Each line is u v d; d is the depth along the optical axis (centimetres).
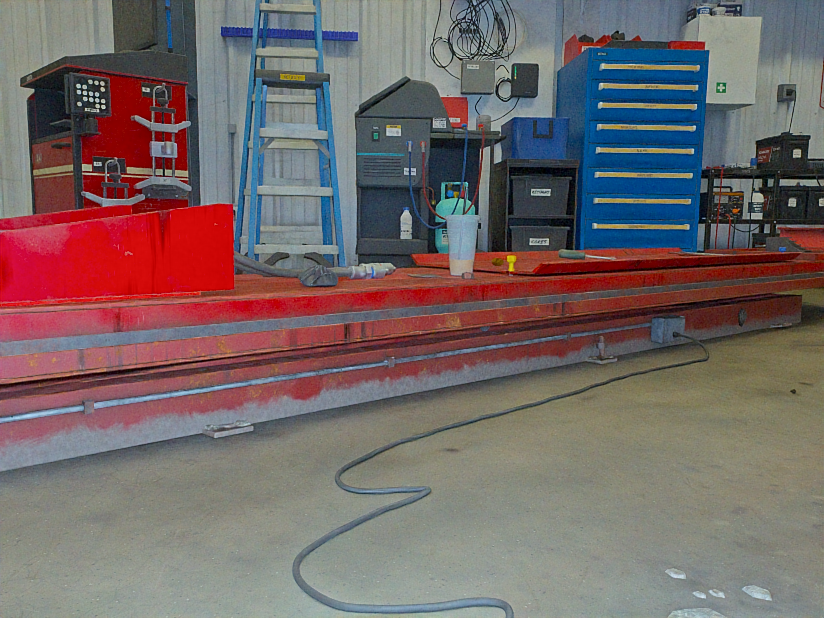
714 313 265.5
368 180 436.8
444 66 519.6
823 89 545.1
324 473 117.9
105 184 346.4
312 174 527.8
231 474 117.0
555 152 457.2
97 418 126.3
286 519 99.7
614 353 226.7
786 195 476.9
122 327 124.6
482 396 171.6
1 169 511.2
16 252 116.0
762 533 97.9
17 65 505.8
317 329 142.9
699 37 504.2
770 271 284.8
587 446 134.3
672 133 466.2
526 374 197.4
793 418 156.7
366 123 433.0
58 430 122.4
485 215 538.7
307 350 161.6
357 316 154.1
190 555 88.9
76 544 91.8
